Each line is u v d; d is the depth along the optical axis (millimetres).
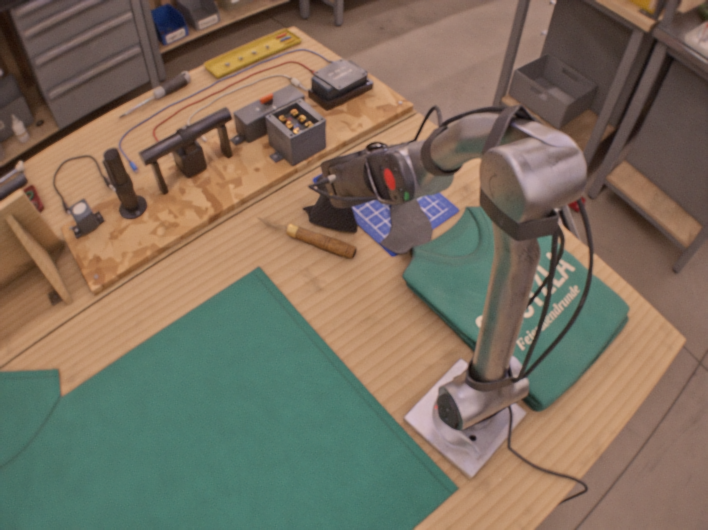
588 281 512
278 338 842
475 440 725
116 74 2152
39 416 741
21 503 657
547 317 848
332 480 718
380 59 2708
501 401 648
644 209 1968
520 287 497
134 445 730
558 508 1473
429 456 739
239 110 1046
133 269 905
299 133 976
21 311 853
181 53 2739
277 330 850
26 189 1005
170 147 916
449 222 989
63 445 719
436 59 2730
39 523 643
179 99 1181
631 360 834
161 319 858
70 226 938
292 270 920
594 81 2174
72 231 935
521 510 697
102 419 749
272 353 827
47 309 858
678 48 1428
